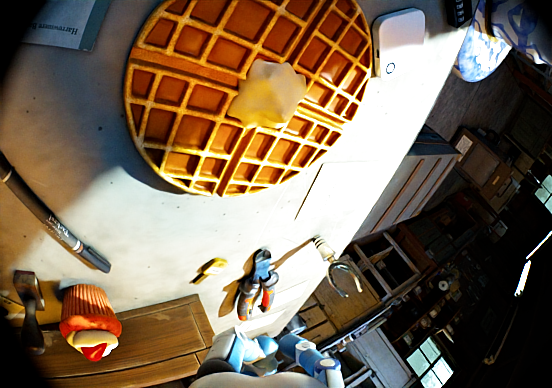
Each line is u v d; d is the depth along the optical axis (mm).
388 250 3102
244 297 367
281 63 143
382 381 1896
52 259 159
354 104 205
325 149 221
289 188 265
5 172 88
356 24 150
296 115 180
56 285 179
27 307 134
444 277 2956
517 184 3844
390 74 204
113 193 161
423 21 172
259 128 171
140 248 214
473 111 2234
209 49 116
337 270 2462
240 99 145
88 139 125
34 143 100
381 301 2290
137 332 257
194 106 140
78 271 187
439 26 197
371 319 2073
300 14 129
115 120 129
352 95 192
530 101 3145
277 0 116
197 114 140
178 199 200
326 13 130
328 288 2281
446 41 217
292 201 285
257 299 456
